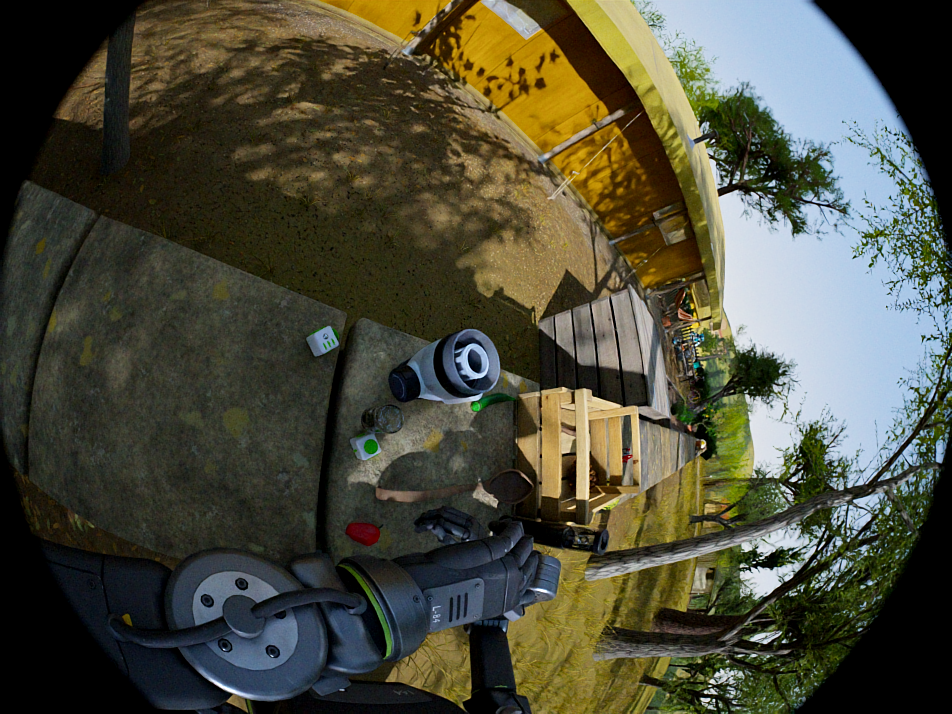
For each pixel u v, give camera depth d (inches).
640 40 73.12
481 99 113.85
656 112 87.89
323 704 3.58
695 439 186.45
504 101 114.22
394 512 15.57
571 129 125.86
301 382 13.91
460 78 101.70
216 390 10.27
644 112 102.37
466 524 13.25
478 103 111.88
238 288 12.06
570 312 79.54
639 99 92.08
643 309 71.81
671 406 120.75
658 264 227.02
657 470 62.88
